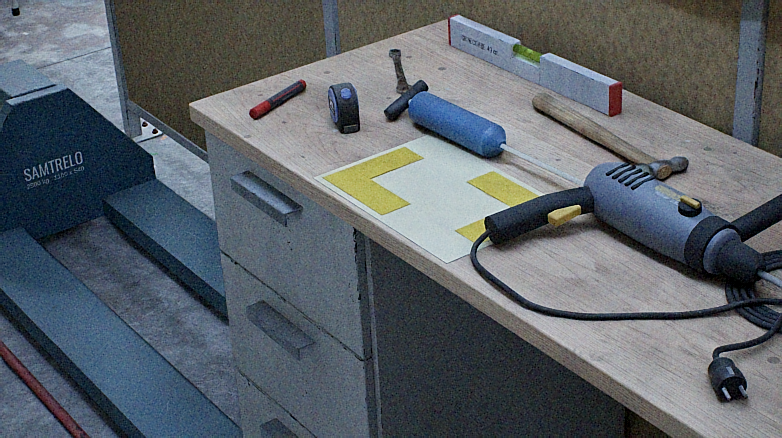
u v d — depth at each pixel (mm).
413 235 1984
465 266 1909
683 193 1902
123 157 3762
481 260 1920
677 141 2189
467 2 2687
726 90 2217
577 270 1886
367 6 2974
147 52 3969
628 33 2355
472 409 2395
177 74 3854
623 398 1676
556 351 1756
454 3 2722
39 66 4768
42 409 3123
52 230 3718
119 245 3719
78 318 3271
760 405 1620
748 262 1788
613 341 1742
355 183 2122
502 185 2093
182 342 3318
